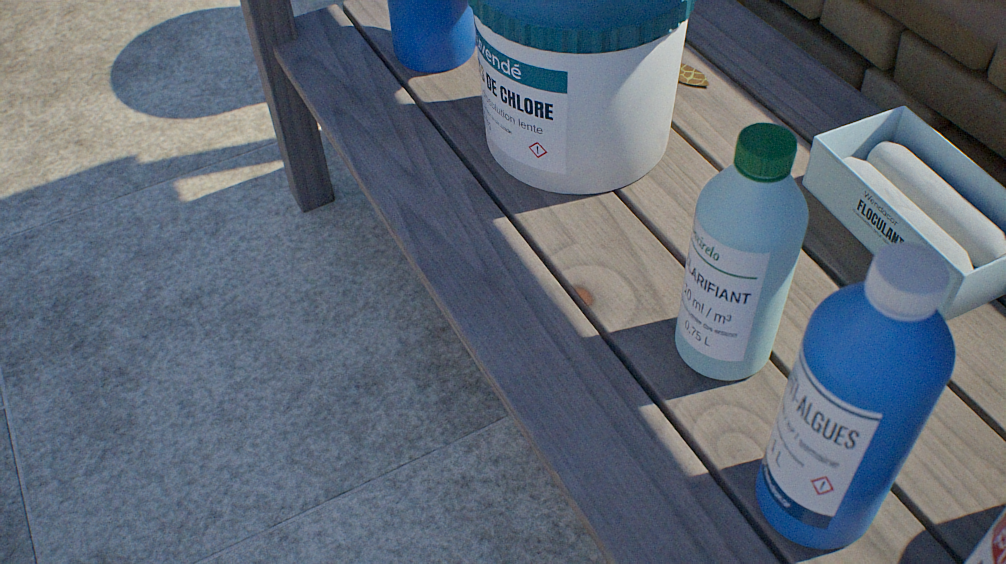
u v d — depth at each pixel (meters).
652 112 0.864
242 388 1.101
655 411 0.740
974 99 1.113
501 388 0.760
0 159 1.406
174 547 0.964
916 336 0.507
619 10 0.780
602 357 0.778
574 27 0.764
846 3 1.250
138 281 1.223
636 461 0.710
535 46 0.787
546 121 0.847
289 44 1.108
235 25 1.636
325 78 1.059
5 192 1.353
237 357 1.132
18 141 1.434
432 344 1.137
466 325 0.806
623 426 0.732
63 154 1.408
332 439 1.049
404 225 0.892
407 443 1.043
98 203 1.331
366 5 1.161
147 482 1.018
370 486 1.007
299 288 1.206
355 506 0.991
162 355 1.138
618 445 0.720
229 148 1.404
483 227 0.887
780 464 0.620
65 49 1.605
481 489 1.001
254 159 1.385
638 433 0.727
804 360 0.553
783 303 0.707
